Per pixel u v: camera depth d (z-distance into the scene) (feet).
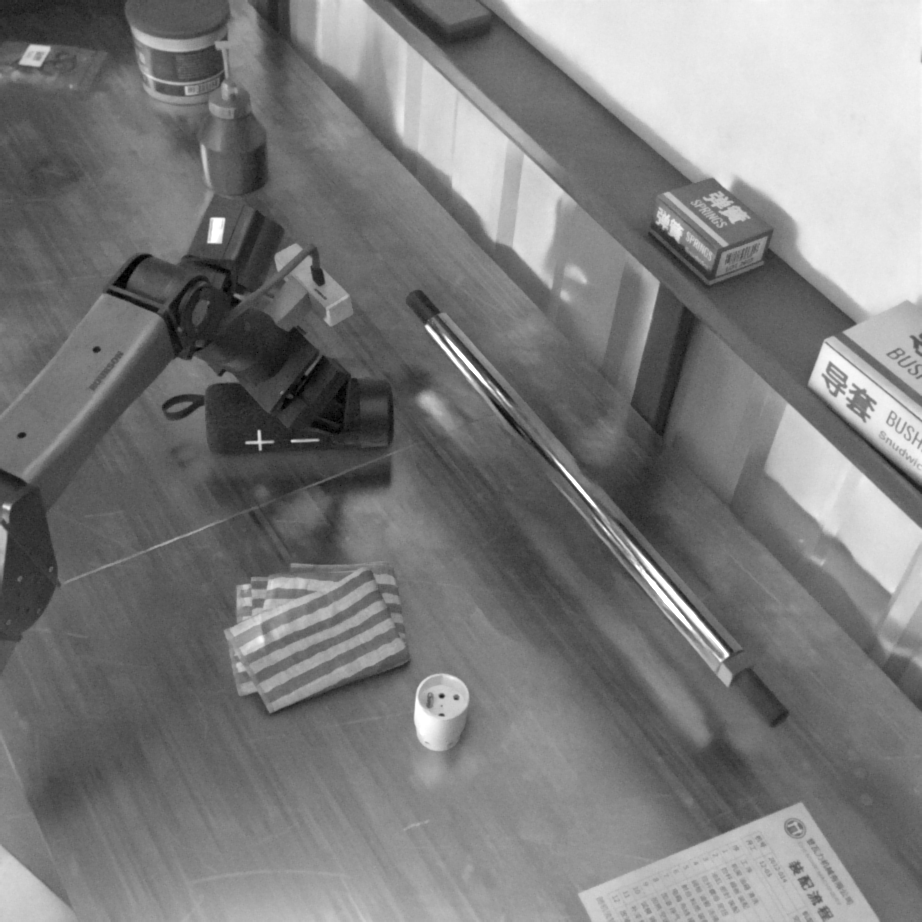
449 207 5.383
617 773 3.498
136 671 3.597
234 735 3.485
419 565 3.929
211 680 3.596
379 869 3.260
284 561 3.899
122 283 3.277
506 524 4.067
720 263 3.331
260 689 3.539
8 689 3.526
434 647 3.730
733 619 3.883
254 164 5.049
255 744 3.472
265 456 4.182
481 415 4.387
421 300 4.465
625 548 3.781
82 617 3.705
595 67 3.914
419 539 3.998
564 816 3.399
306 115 5.537
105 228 4.910
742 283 3.405
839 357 2.955
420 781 3.435
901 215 3.078
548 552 4.003
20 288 4.641
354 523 4.021
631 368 4.638
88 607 3.730
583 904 3.238
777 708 3.448
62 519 3.941
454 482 4.170
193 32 5.249
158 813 3.315
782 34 3.203
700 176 3.669
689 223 3.349
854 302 3.316
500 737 3.545
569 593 3.901
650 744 3.567
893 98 2.974
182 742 3.459
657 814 3.424
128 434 4.200
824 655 3.819
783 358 3.215
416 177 5.572
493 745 3.527
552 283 4.880
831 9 3.040
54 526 3.920
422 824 3.352
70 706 3.506
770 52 3.260
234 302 3.580
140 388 3.207
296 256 3.486
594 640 3.791
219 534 3.949
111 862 3.217
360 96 5.767
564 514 4.114
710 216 3.375
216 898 3.176
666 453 4.334
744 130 3.444
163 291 3.233
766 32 3.248
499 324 4.713
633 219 3.560
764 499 4.227
